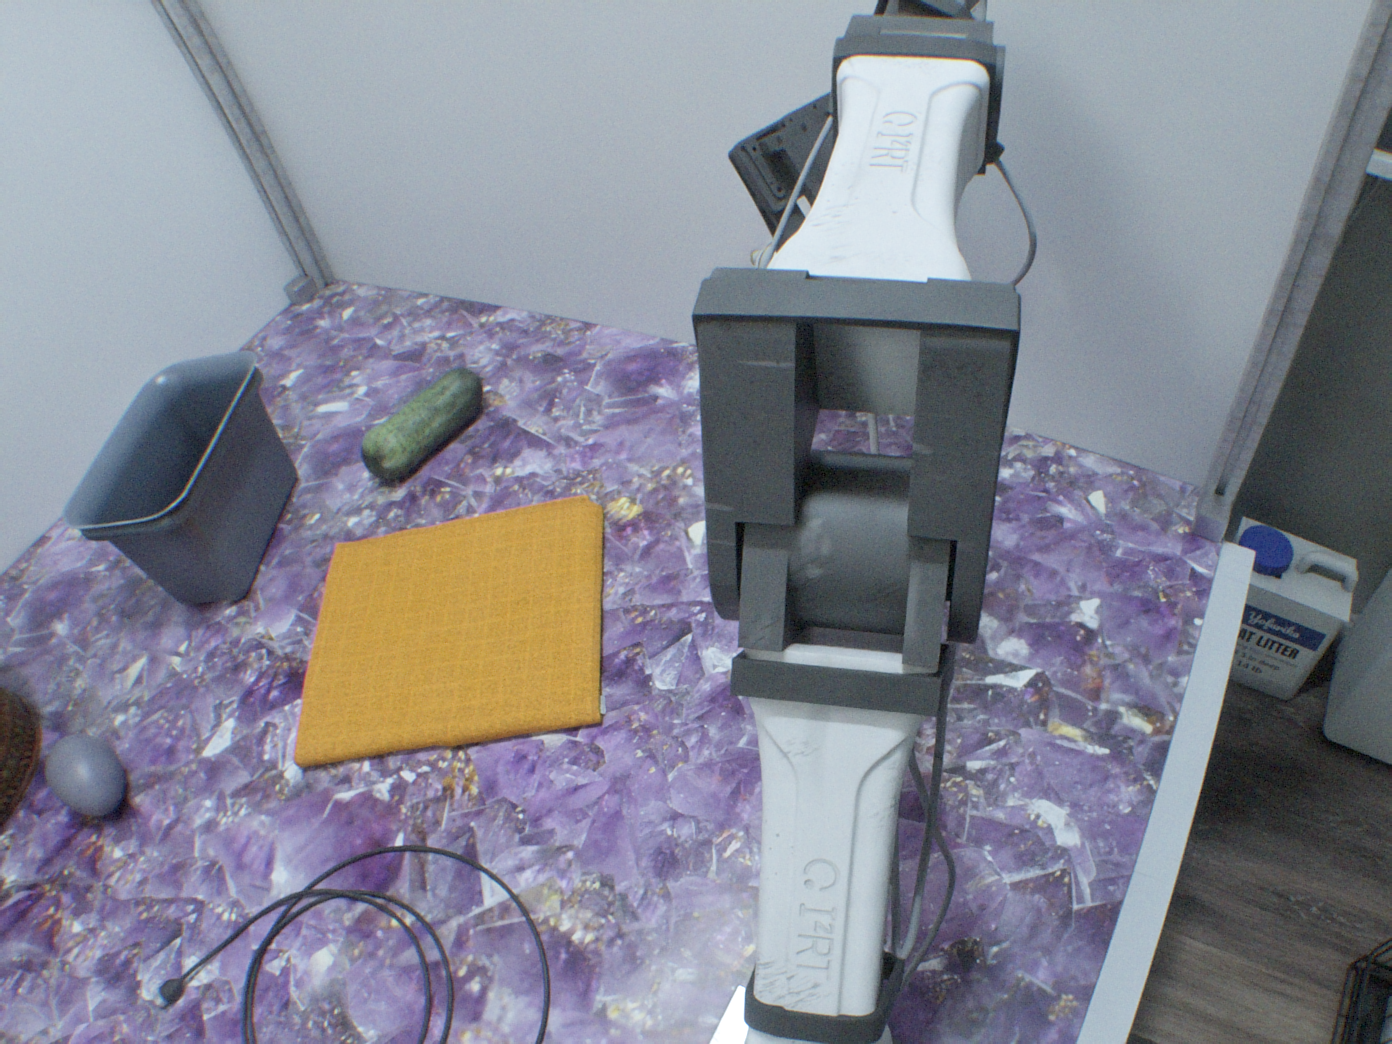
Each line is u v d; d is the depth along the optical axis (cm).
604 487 77.1
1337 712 148.5
